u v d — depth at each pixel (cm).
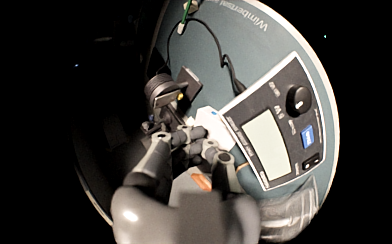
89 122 38.8
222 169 9.3
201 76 18.8
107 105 49.9
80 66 46.6
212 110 19.2
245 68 12.2
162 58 23.5
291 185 10.0
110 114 48.7
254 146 9.9
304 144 5.4
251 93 8.7
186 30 15.5
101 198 15.6
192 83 20.1
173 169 13.0
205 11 10.7
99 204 11.5
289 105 6.3
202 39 14.5
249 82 12.8
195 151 14.7
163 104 17.6
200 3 10.0
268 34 7.0
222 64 14.0
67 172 15.4
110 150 39.7
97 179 21.9
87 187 12.1
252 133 9.7
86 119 38.1
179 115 30.5
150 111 50.5
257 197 19.6
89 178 16.8
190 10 11.5
